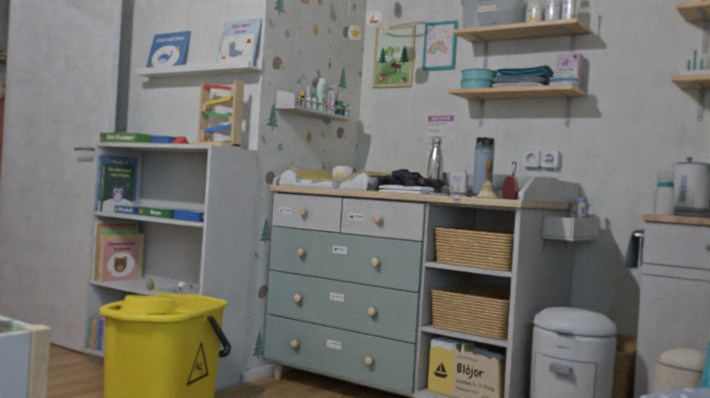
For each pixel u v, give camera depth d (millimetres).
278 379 3180
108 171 3274
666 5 2894
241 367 3067
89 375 3070
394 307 2775
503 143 3280
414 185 2881
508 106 3271
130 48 3606
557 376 2397
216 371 2691
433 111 3496
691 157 2600
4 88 5881
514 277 2512
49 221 3616
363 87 3741
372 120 3702
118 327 2365
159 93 3469
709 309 2373
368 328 2842
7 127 3948
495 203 2529
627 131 2966
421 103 3536
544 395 2432
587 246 3047
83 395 2788
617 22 3003
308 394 2987
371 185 2890
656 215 2463
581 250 3061
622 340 2902
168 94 3431
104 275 3253
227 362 2991
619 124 2985
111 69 3364
